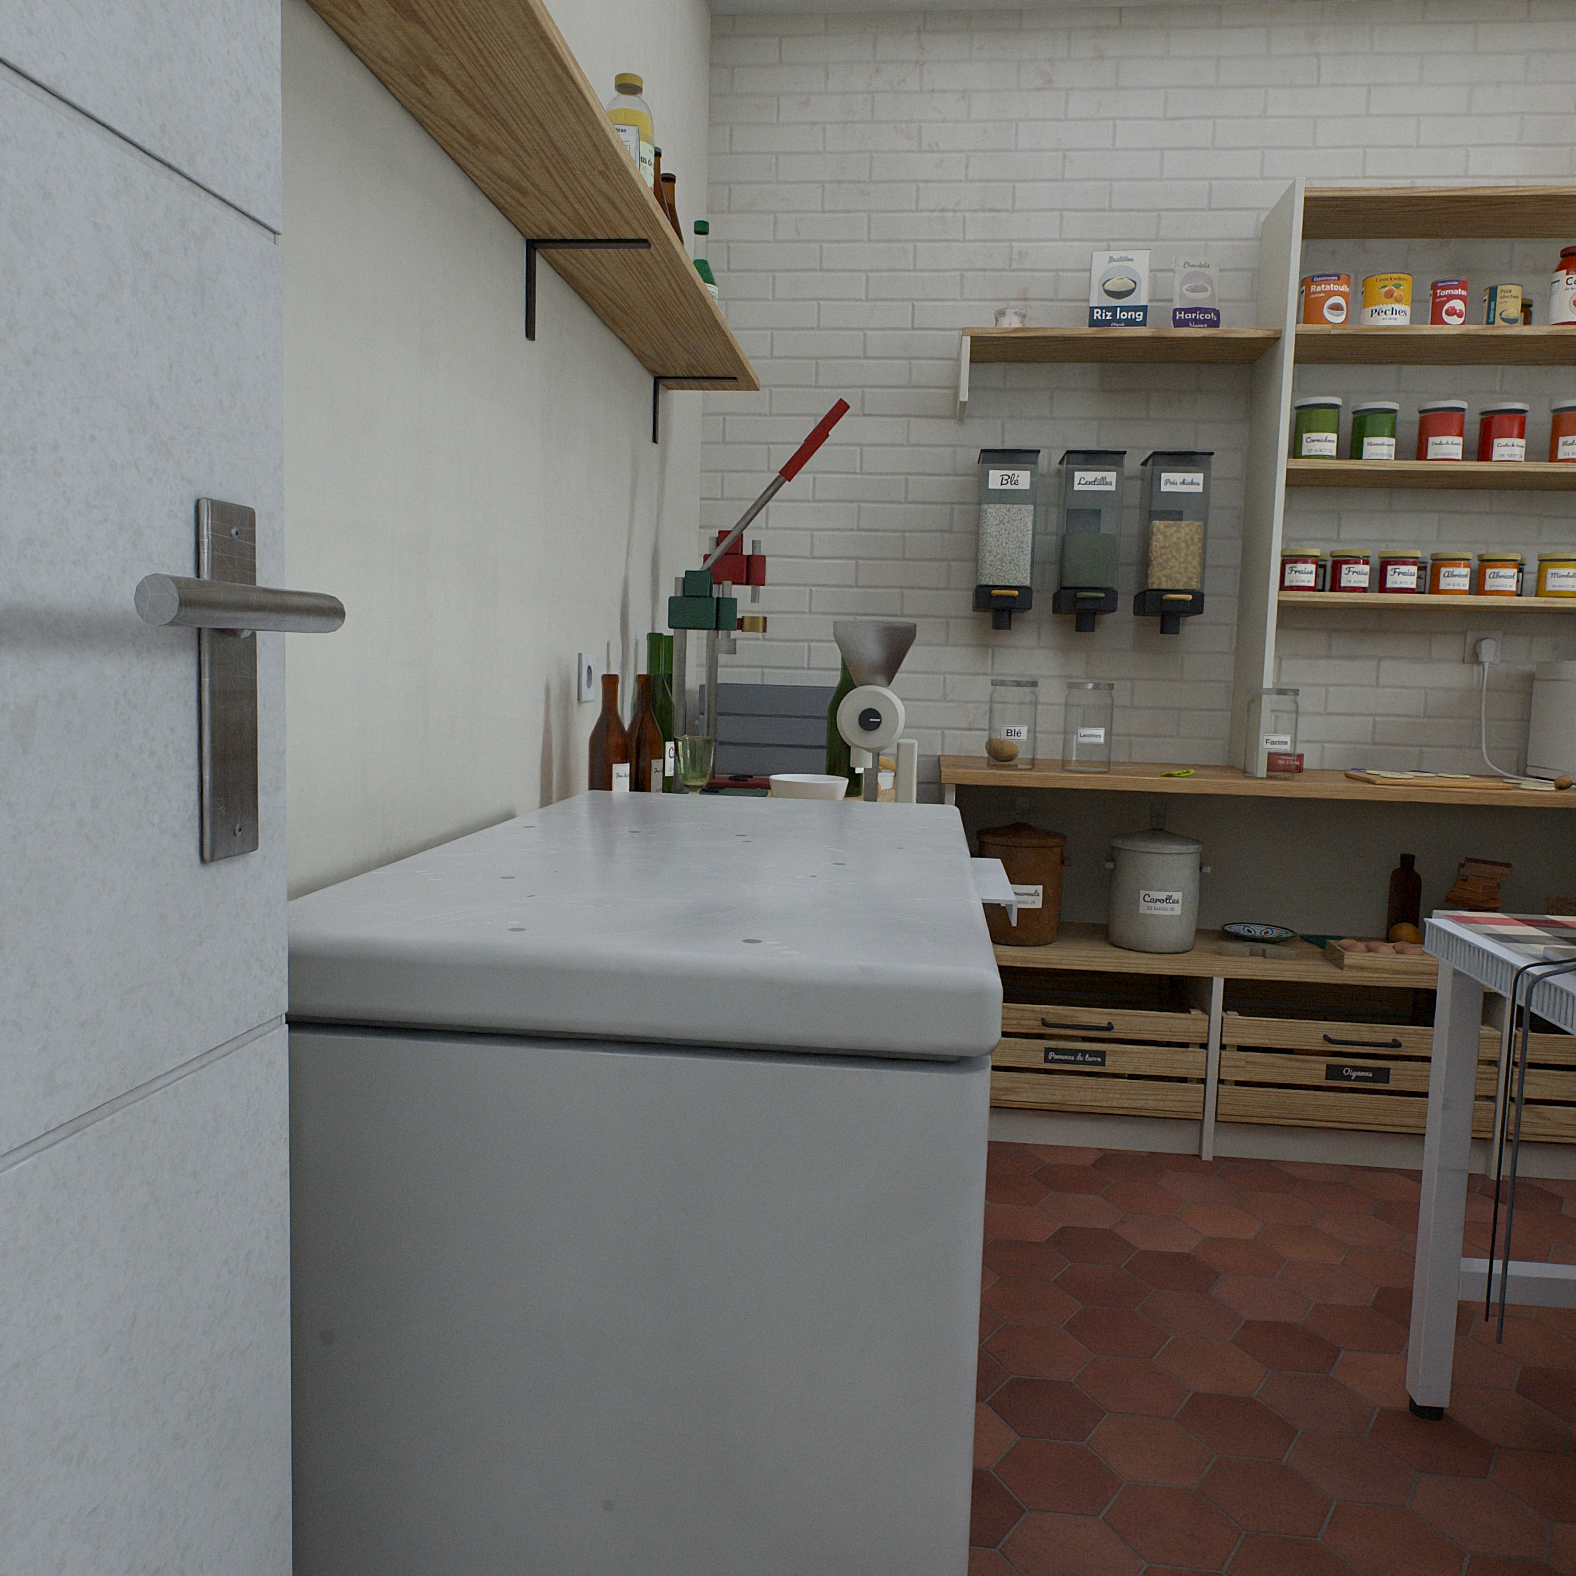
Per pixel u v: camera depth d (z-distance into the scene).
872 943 0.836
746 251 3.030
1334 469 2.687
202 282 0.558
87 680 0.496
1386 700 2.971
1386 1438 1.725
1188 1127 2.720
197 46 0.547
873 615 3.077
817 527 3.072
